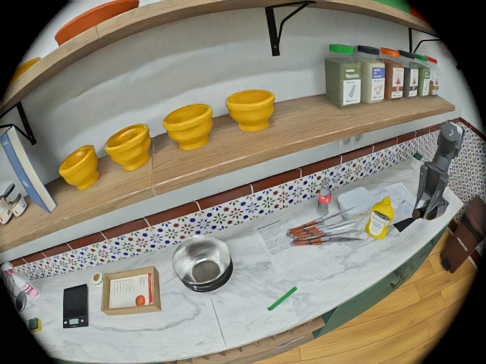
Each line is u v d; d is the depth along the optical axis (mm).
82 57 411
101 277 784
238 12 485
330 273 713
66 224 432
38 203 469
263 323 625
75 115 513
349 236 808
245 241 882
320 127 529
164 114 613
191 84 585
